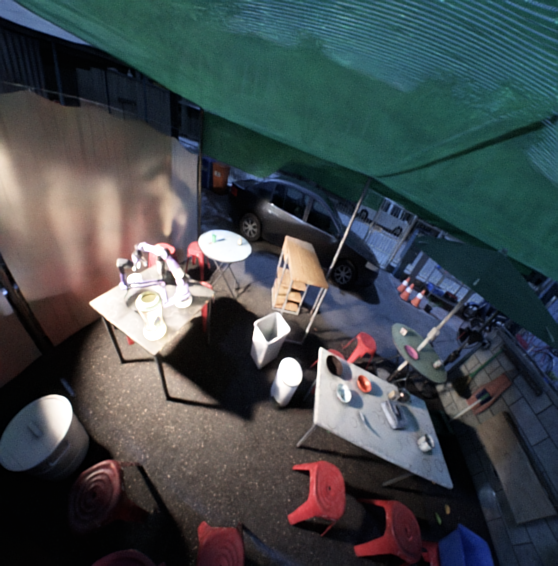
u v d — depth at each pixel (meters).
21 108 0.870
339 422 1.229
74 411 1.296
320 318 3.189
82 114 1.199
